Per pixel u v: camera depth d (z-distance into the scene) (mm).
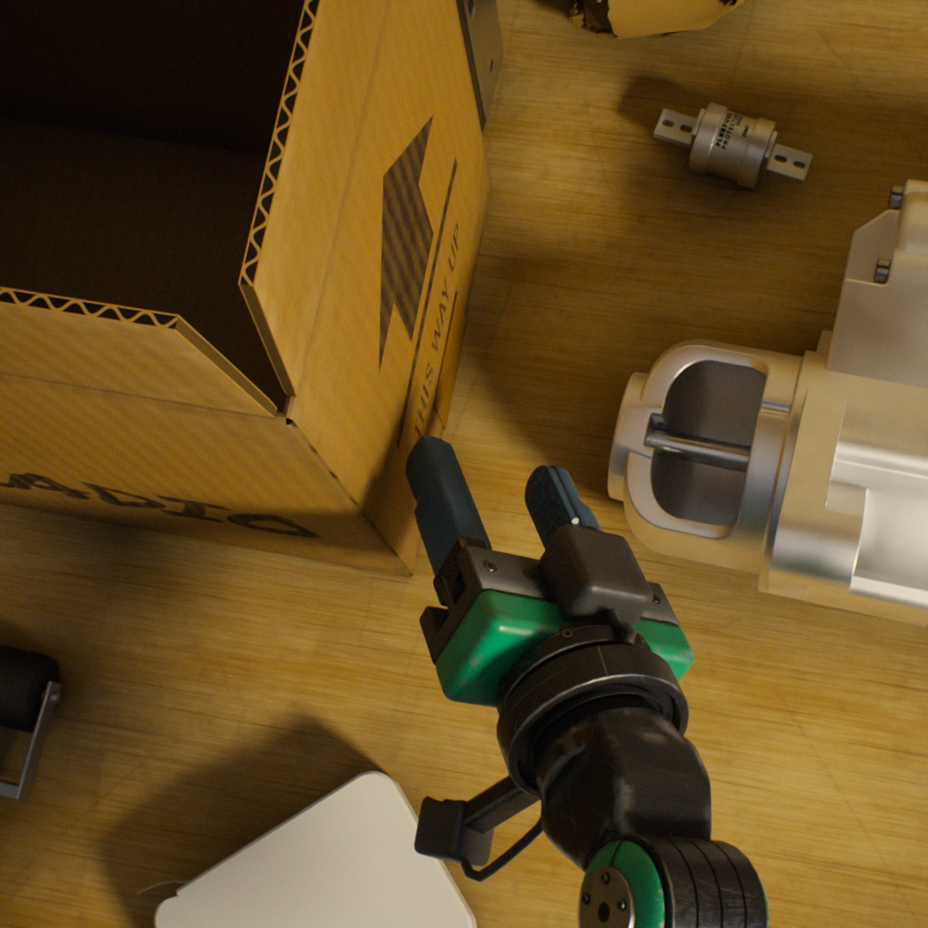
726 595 611
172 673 626
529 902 590
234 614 629
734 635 607
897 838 582
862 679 598
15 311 317
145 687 626
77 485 559
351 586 627
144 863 608
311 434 417
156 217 672
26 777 602
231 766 614
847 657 600
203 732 619
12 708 599
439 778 605
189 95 629
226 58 589
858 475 523
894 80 658
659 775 421
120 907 605
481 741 607
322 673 620
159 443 453
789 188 650
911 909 575
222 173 674
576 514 531
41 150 686
